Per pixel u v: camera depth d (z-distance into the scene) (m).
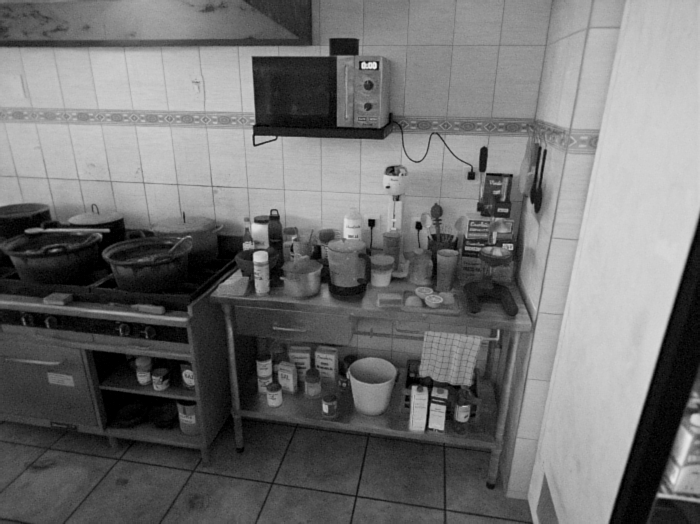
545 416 1.873
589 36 1.425
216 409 2.228
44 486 2.138
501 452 2.274
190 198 2.513
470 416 2.220
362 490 2.141
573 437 1.531
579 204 1.606
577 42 1.513
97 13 2.241
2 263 2.214
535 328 1.795
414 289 2.074
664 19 1.117
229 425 2.543
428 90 2.113
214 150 2.393
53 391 2.195
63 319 2.055
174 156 2.444
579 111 1.503
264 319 1.996
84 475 2.202
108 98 2.392
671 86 1.059
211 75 2.259
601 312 1.374
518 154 2.143
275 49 2.165
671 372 0.984
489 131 2.131
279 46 2.158
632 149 1.243
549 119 1.812
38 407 2.253
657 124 1.113
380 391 2.139
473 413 2.241
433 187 2.265
